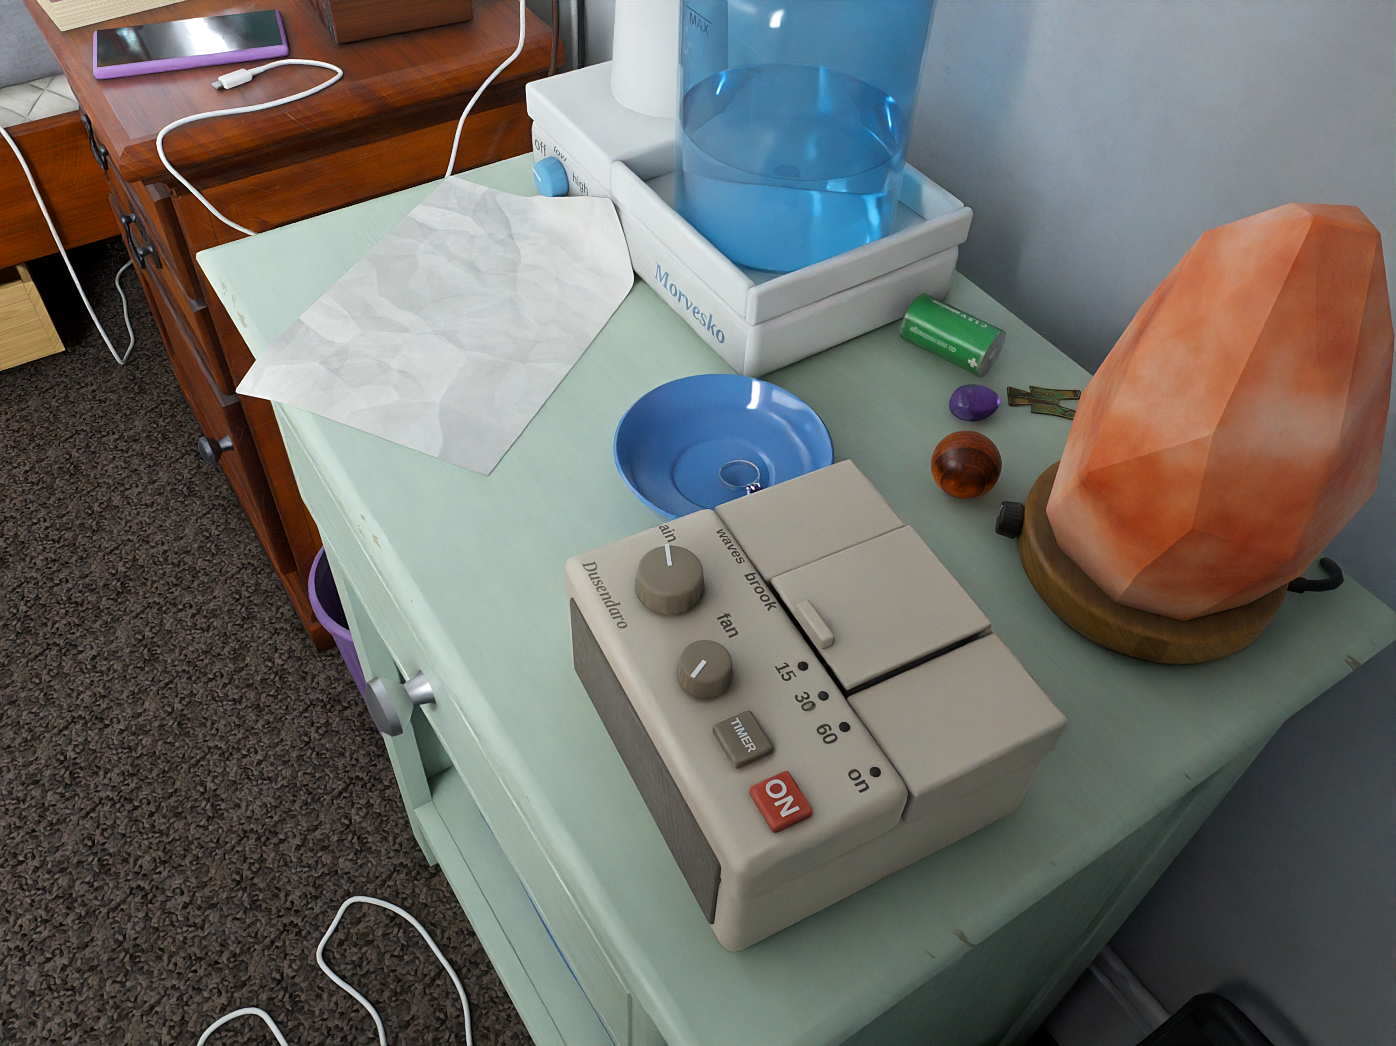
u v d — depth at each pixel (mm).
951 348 581
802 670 381
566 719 446
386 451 539
